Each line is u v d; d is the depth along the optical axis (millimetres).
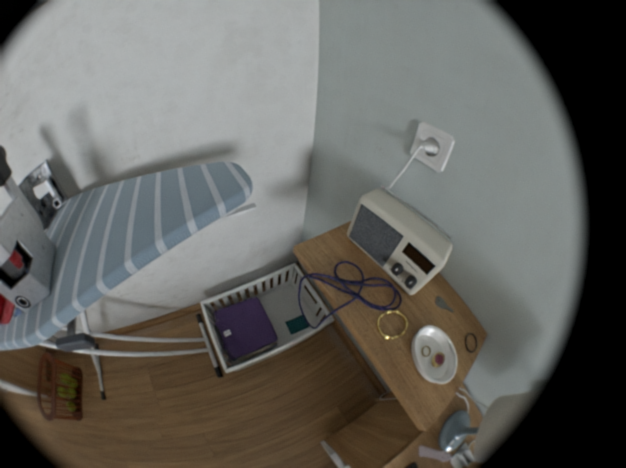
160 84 316
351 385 663
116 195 290
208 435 497
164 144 418
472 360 162
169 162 456
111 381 602
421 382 175
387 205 304
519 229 127
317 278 338
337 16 269
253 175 611
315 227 815
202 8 221
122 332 830
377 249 329
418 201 340
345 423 521
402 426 241
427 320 252
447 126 215
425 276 244
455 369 154
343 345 822
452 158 232
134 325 836
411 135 298
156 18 196
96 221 239
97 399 488
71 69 167
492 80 88
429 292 292
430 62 175
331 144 544
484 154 166
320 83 462
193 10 217
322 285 333
